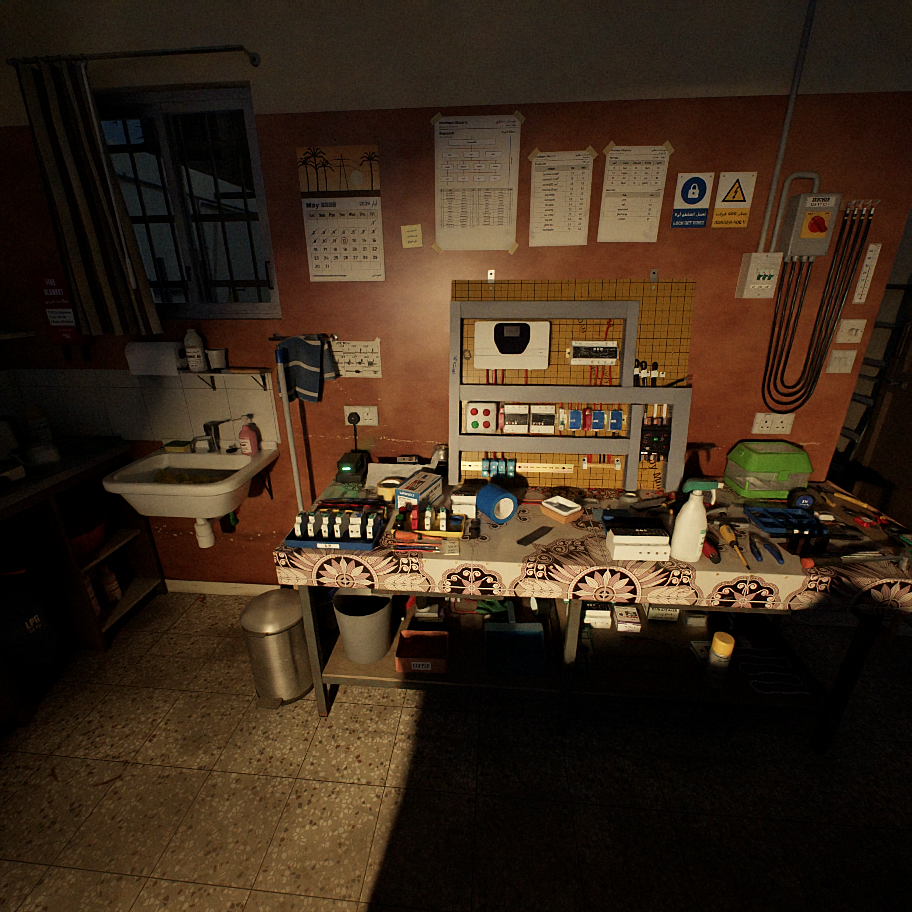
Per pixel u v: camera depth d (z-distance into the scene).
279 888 1.228
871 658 1.963
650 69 1.455
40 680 1.819
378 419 1.972
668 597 1.342
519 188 1.609
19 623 1.703
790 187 1.537
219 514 1.789
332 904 1.196
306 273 1.778
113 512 2.232
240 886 1.232
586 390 1.699
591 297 1.695
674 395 1.674
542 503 1.611
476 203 1.637
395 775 1.512
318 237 1.723
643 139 1.525
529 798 1.442
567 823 1.374
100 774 1.517
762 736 1.631
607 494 1.771
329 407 1.972
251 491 2.161
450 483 1.809
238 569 2.337
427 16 1.456
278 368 1.736
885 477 2.850
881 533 1.486
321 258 1.748
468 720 1.702
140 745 1.613
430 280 1.747
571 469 1.816
